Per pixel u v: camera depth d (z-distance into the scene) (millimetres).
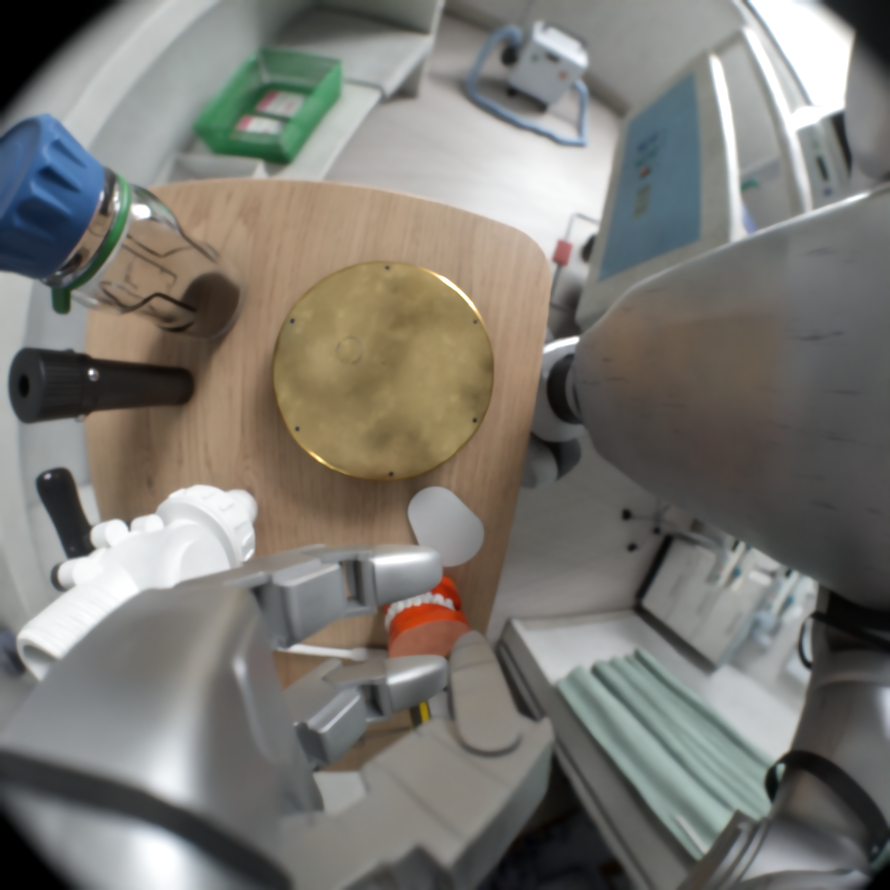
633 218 419
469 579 241
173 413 134
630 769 514
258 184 111
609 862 919
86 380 53
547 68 512
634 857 307
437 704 177
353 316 146
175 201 91
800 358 61
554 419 326
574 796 1687
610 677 894
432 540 217
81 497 335
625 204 445
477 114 720
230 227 115
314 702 70
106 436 114
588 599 1637
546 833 1519
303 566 74
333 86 318
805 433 67
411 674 96
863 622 52
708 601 1271
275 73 255
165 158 249
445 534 219
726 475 117
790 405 70
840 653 54
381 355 157
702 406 119
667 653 1330
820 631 75
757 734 615
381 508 200
